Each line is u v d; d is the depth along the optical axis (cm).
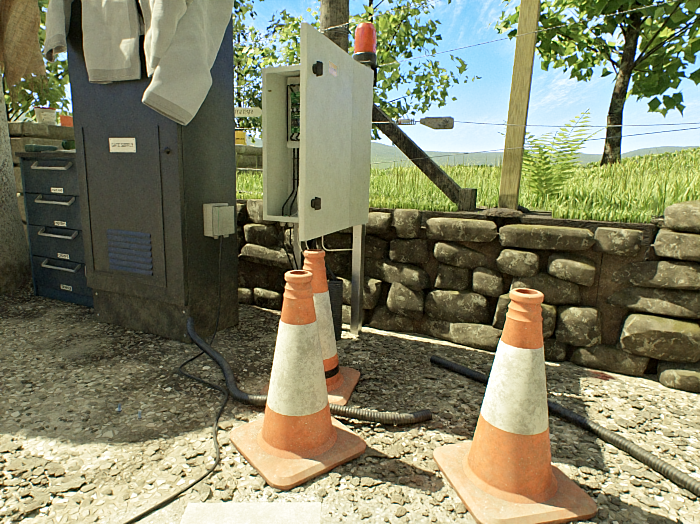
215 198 188.5
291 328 108.1
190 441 119.1
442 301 192.5
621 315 167.4
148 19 162.8
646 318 159.9
